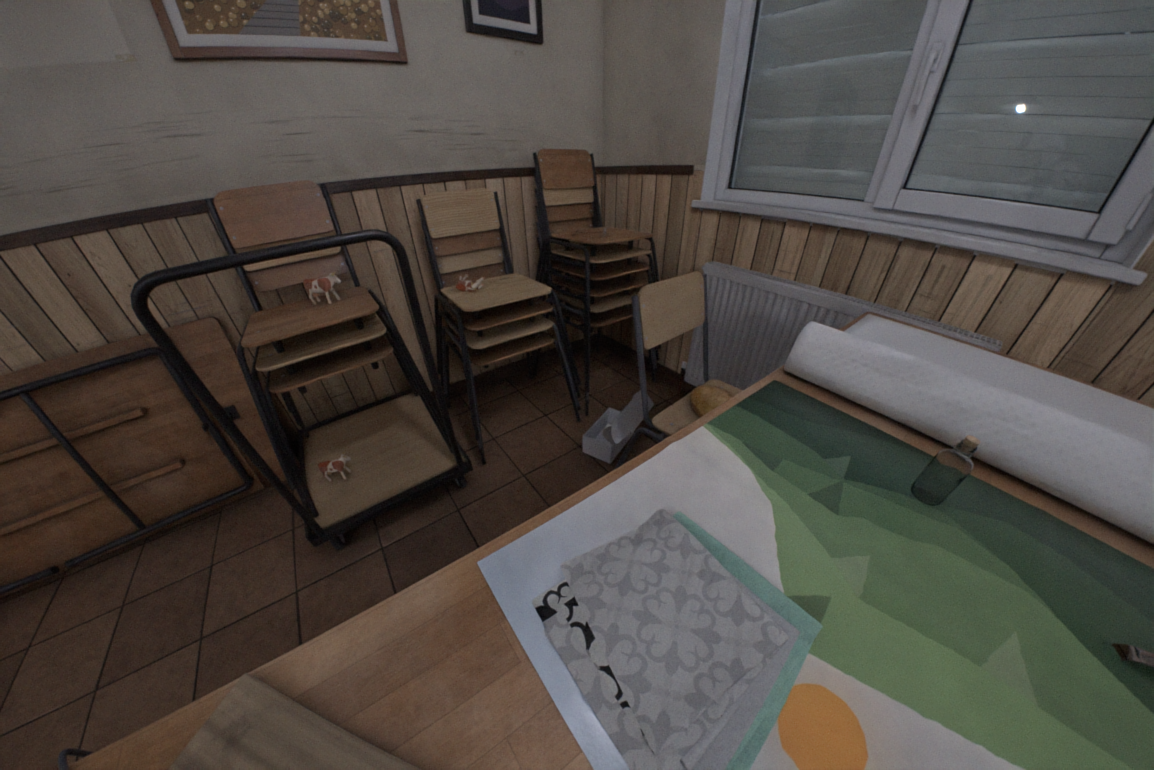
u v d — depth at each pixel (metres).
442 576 0.338
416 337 1.647
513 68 1.308
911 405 0.481
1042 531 0.334
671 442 0.499
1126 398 0.555
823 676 0.251
